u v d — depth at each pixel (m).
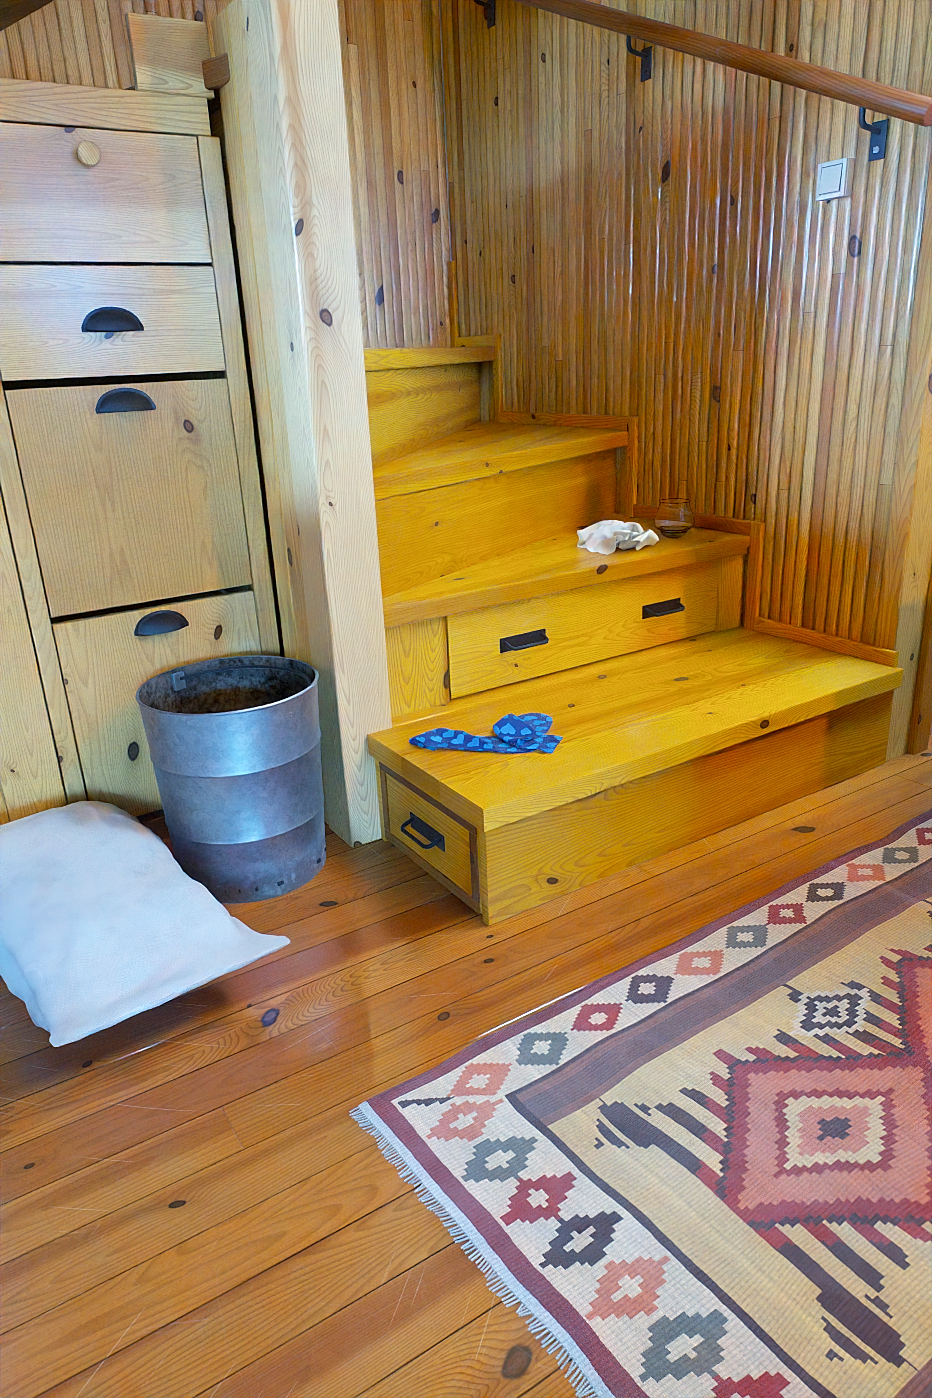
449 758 1.661
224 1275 0.989
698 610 2.255
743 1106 1.170
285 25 1.376
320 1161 1.124
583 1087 1.212
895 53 1.734
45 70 2.336
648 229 2.327
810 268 1.977
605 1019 1.332
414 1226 1.035
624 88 2.291
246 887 1.659
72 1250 1.025
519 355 2.866
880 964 1.421
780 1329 0.904
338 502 1.627
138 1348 0.919
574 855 1.632
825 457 2.050
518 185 2.698
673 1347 0.893
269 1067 1.278
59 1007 1.234
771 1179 1.066
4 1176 1.124
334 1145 1.146
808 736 1.908
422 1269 0.985
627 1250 0.990
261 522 1.837
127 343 1.621
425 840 1.703
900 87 1.740
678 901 1.616
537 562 2.080
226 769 1.566
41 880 1.426
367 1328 0.928
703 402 2.301
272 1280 0.981
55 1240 1.038
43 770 1.743
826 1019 1.312
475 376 2.998
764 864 1.716
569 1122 1.158
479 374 3.063
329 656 1.720
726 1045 1.273
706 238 2.188
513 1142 1.132
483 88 2.730
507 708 1.881
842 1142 1.111
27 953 1.313
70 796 1.782
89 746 1.776
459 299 3.063
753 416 2.185
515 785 1.545
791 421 2.102
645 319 2.401
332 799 1.874
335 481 1.614
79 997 1.244
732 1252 0.983
